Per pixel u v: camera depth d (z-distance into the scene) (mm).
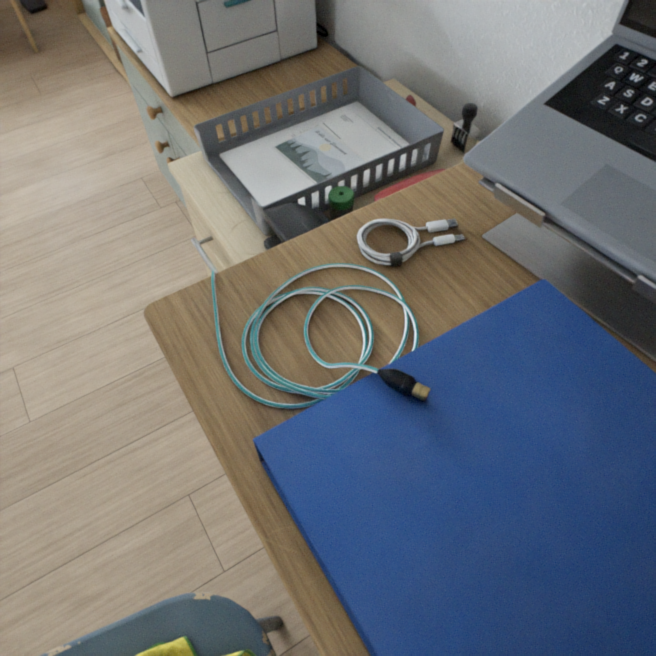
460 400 441
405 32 1044
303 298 577
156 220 1757
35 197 1853
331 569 369
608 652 333
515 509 387
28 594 1100
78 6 2493
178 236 1708
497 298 566
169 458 1263
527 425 425
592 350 464
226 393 512
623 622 342
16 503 1215
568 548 370
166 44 1066
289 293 574
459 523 383
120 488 1225
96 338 1482
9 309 1558
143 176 1896
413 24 1014
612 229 479
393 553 373
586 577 359
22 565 1134
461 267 594
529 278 580
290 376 520
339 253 615
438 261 601
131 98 2202
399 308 564
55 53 2457
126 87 2255
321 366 525
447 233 626
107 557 1137
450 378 454
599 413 429
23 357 1454
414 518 387
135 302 1552
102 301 1560
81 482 1237
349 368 523
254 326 553
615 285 563
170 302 582
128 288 1586
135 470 1249
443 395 444
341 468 411
